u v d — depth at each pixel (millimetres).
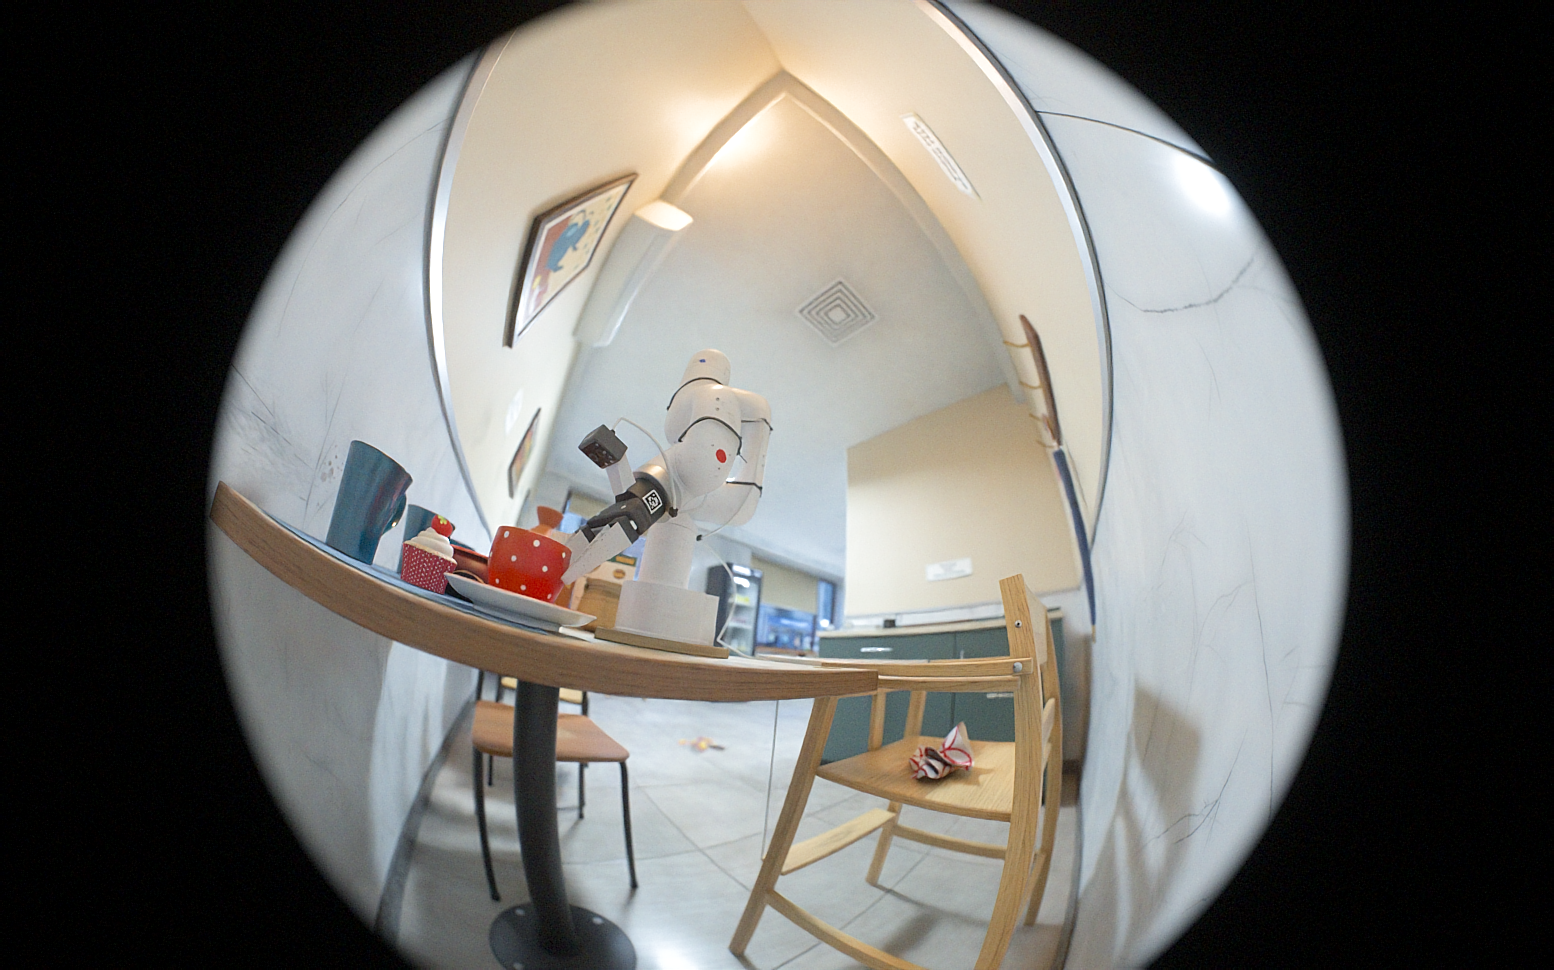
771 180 963
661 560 456
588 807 807
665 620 411
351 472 115
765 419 566
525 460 1635
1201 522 116
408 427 286
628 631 378
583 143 200
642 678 197
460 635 122
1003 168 148
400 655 372
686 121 377
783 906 308
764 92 414
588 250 650
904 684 389
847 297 1629
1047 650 490
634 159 399
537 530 567
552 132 122
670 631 410
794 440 3099
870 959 161
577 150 208
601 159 292
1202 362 62
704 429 372
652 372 2326
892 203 1005
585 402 2640
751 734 2469
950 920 317
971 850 423
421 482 401
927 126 192
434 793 398
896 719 1456
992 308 1153
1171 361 101
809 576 6678
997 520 1841
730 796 1209
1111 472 389
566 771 1039
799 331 1924
